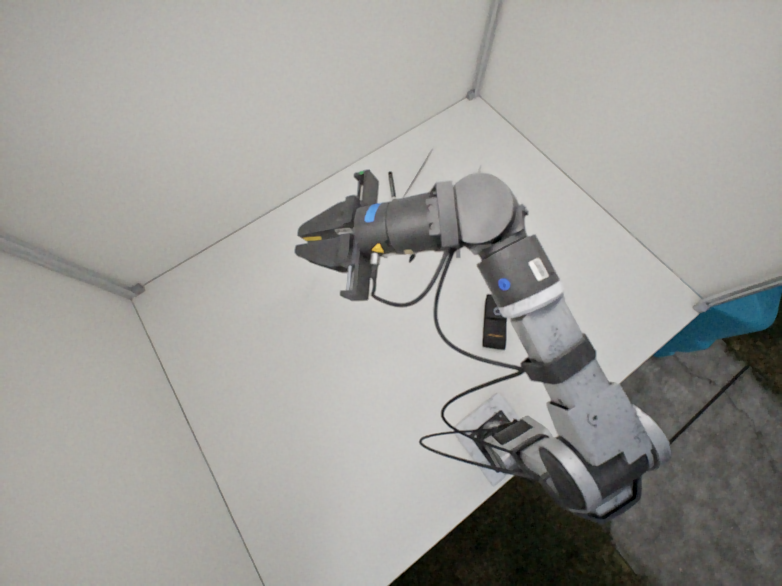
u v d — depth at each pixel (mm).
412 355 746
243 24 516
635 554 1309
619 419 267
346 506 651
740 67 507
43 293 569
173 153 608
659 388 1512
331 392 723
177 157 618
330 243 359
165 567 462
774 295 1098
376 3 614
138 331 752
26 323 503
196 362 752
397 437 691
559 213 860
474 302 785
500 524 1354
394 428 696
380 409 710
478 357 306
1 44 388
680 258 764
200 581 498
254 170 746
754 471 1395
